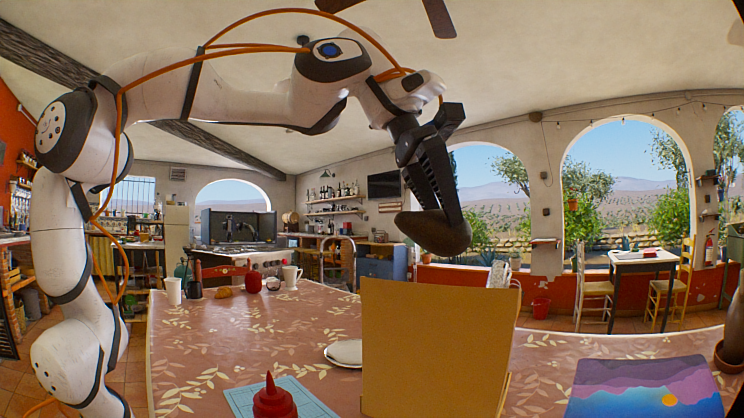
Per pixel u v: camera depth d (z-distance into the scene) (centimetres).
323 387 50.2
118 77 22.8
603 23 92.5
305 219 630.8
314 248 513.9
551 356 49.5
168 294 93.5
